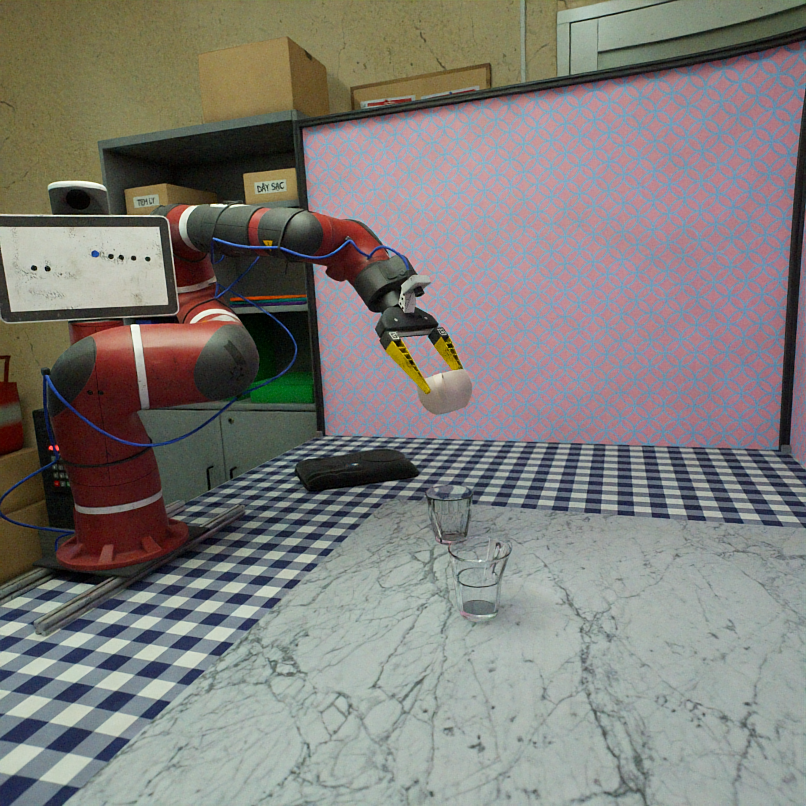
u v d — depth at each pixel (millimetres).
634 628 784
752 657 714
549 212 1643
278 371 2610
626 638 763
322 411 1970
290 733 627
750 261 1510
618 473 1429
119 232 990
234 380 977
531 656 735
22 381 3115
